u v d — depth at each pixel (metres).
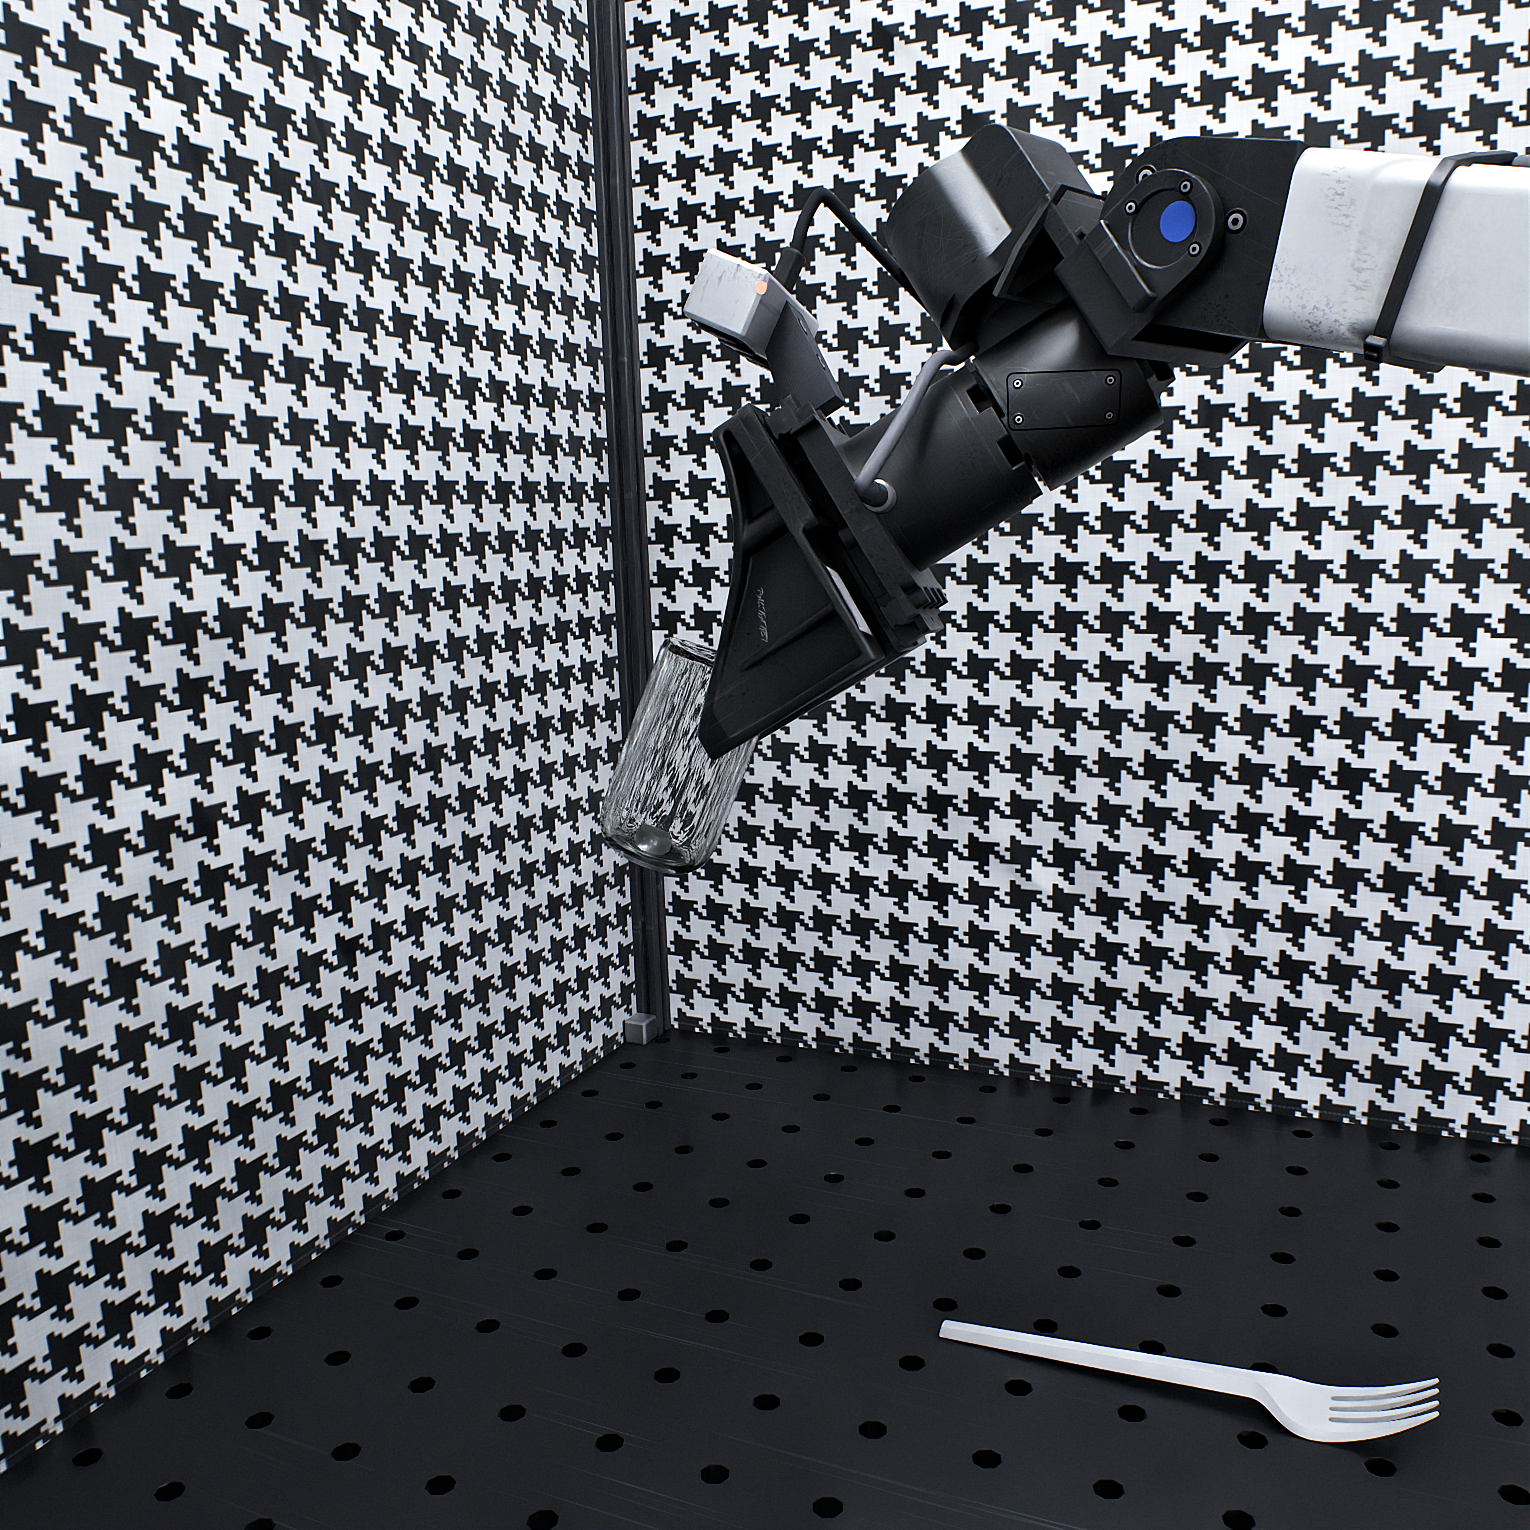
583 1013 0.968
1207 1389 0.592
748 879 0.997
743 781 0.983
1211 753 0.839
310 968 0.716
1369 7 0.727
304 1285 0.700
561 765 0.927
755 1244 0.730
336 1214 0.742
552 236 0.884
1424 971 0.808
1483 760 0.774
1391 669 0.786
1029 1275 0.690
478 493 0.828
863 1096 0.914
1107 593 0.849
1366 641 0.789
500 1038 0.877
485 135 0.813
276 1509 0.534
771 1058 0.984
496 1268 0.713
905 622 0.486
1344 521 0.783
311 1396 0.607
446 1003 0.824
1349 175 0.378
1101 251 0.424
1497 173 0.359
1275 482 0.795
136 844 0.610
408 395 0.764
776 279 0.519
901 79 0.844
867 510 0.477
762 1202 0.776
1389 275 0.379
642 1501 0.536
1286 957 0.842
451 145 0.785
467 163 0.800
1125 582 0.843
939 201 0.486
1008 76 0.816
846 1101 0.907
